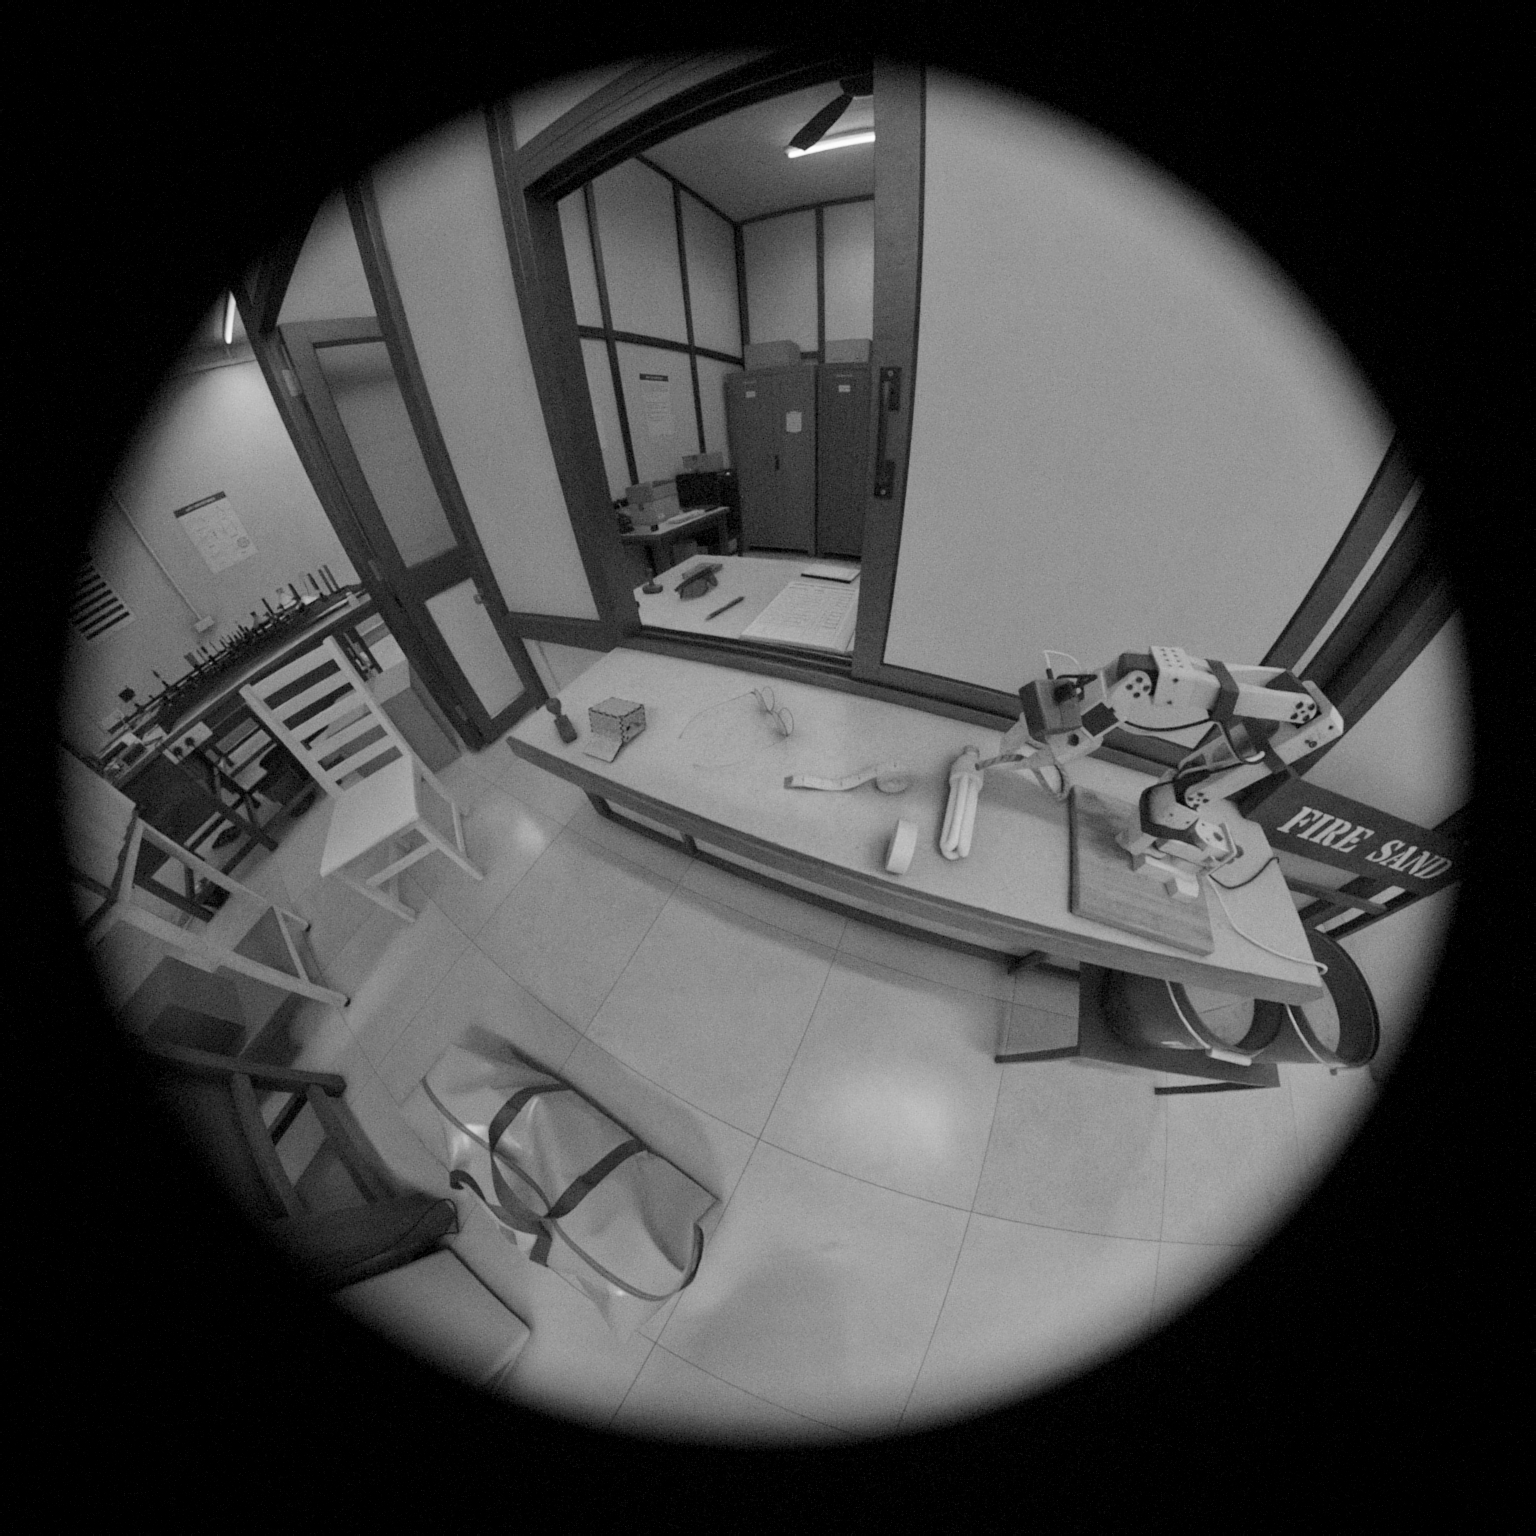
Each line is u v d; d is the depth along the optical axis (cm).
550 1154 50.4
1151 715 38.6
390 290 30.3
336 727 128.2
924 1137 68.9
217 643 184.7
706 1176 65.2
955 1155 64.2
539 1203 43.9
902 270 20.5
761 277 228.2
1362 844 24.1
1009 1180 56.8
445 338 37.8
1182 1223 34.9
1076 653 39.4
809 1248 51.6
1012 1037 84.1
